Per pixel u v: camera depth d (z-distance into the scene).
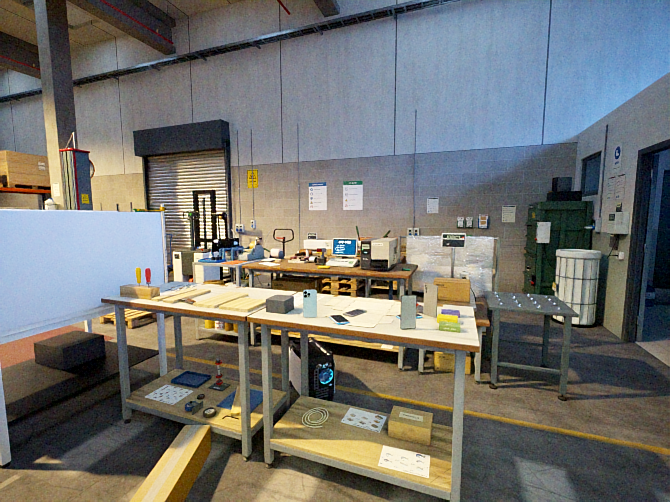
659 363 3.076
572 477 1.734
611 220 3.727
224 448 1.958
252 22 7.129
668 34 4.758
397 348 2.999
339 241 3.399
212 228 6.391
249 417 1.847
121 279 2.394
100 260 2.247
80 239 2.122
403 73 6.116
